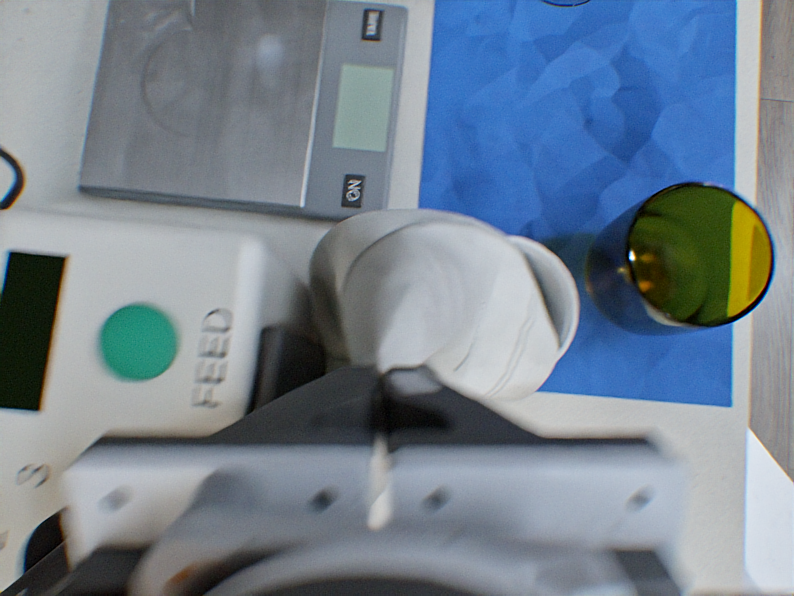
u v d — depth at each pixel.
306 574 0.054
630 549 0.083
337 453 0.083
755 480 0.683
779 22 1.256
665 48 0.398
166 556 0.063
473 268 0.232
